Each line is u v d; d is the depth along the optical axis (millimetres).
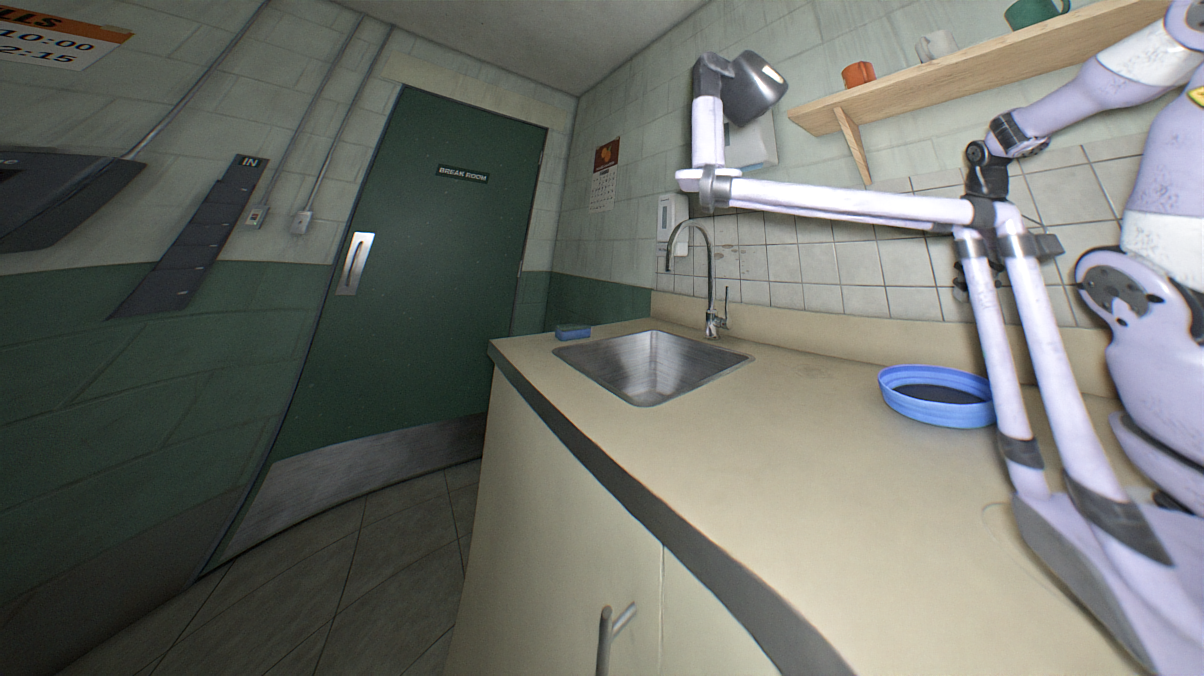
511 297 1728
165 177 913
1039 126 280
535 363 614
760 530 223
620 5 1546
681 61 1538
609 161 1777
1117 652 153
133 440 787
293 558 828
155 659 702
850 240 737
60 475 740
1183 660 111
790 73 1027
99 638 743
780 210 268
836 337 676
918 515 224
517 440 537
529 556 405
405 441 1179
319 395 1038
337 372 1099
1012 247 176
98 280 804
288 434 952
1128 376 182
